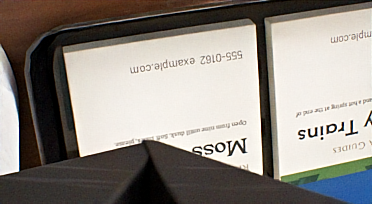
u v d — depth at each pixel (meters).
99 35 0.368
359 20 0.384
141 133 0.382
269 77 0.395
